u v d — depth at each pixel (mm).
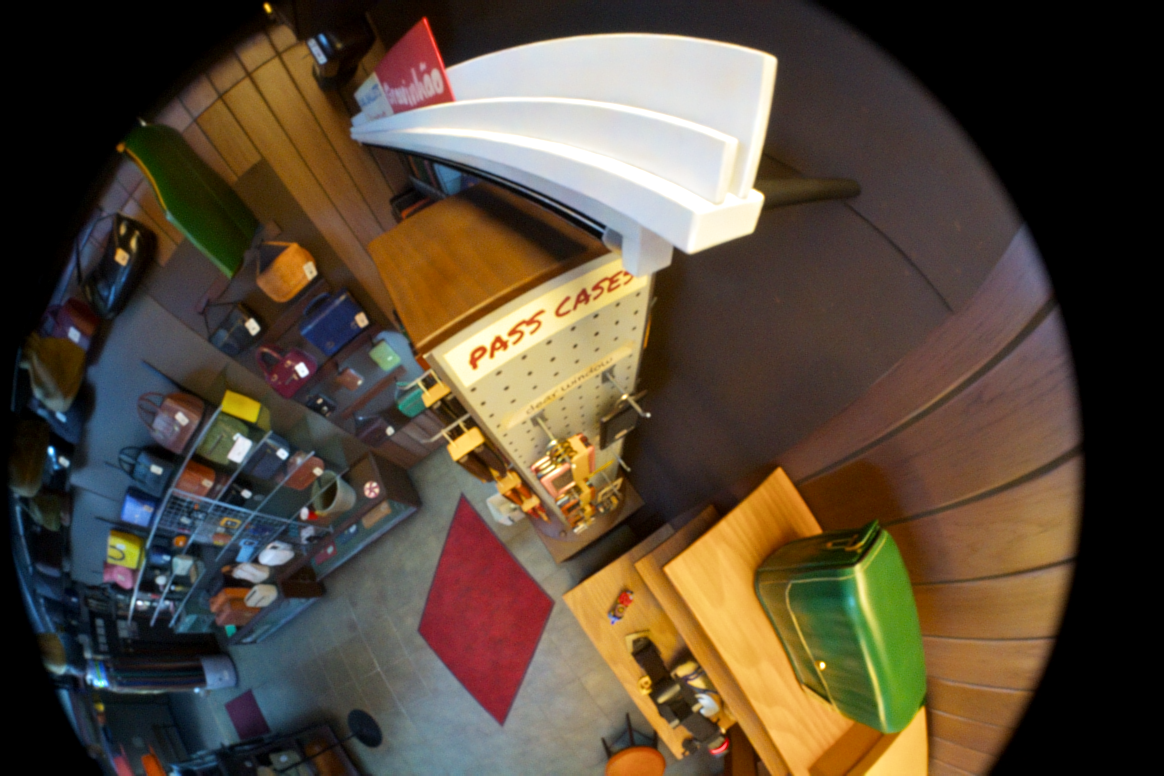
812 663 224
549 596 1861
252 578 1567
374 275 978
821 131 63
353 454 1746
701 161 50
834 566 181
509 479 593
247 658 1988
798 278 187
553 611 1831
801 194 71
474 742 1605
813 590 197
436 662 1821
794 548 277
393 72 105
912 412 138
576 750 1511
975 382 62
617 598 1005
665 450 731
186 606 1438
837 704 176
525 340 235
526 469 467
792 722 252
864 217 89
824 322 189
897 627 122
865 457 216
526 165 102
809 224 139
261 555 1511
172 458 690
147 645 991
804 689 254
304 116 298
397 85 125
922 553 157
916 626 115
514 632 1819
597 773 1427
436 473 2222
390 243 234
